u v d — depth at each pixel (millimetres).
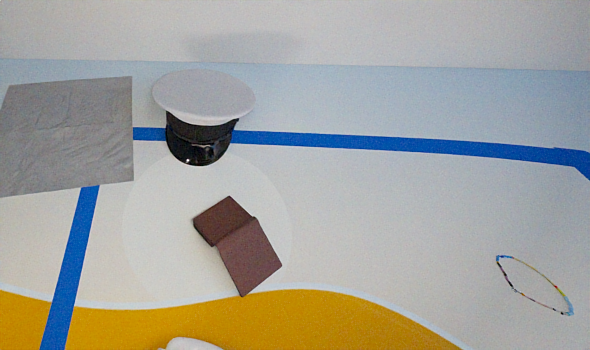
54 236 819
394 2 1027
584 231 840
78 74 1163
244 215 804
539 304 751
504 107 1044
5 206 870
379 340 694
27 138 998
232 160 936
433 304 732
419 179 897
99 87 1120
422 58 1134
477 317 727
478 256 790
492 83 1103
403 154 943
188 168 922
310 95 1081
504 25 1056
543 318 739
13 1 1089
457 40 1091
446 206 854
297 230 816
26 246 807
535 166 928
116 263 777
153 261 778
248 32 1109
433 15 1046
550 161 938
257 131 995
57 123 1029
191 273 761
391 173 907
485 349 702
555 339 724
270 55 1157
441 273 766
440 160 931
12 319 722
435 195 870
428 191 877
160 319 710
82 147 973
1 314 728
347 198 864
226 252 748
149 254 787
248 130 998
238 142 972
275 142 970
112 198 874
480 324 721
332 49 1131
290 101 1066
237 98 963
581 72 1131
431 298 738
